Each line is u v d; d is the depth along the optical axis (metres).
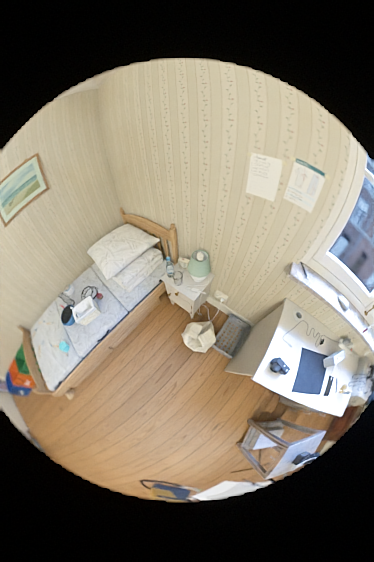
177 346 1.283
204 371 1.116
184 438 0.665
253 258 0.771
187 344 1.198
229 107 0.204
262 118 0.183
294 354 0.528
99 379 1.022
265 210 0.521
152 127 0.452
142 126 0.462
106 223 1.368
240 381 1.015
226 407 0.863
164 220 1.092
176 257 1.286
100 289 1.205
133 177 0.909
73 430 0.473
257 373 0.510
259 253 0.716
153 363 1.177
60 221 0.887
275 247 0.613
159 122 0.407
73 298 1.146
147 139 0.546
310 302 0.618
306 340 0.559
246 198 0.545
